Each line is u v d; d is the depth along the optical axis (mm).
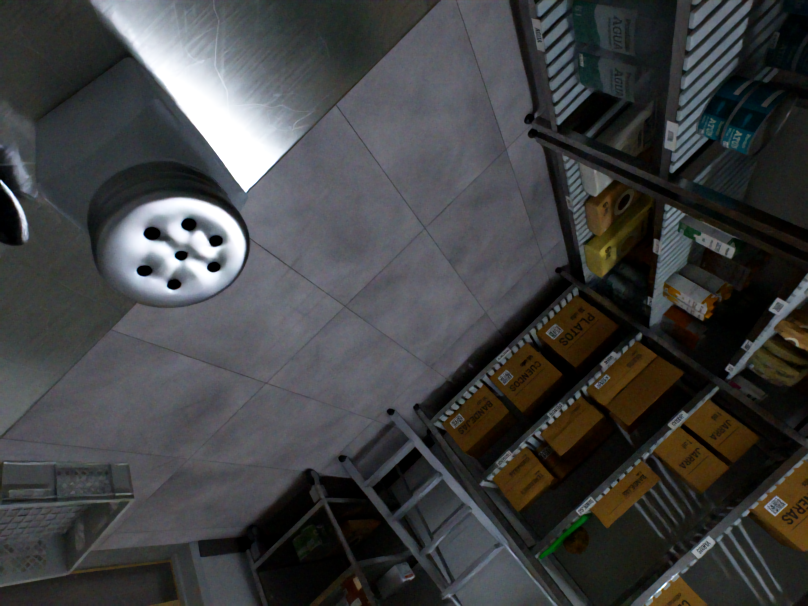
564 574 2249
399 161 1374
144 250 109
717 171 1382
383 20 202
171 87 171
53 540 1497
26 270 181
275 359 1613
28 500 1192
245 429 1770
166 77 168
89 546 1437
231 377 1538
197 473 1767
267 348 1552
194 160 127
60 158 123
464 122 1429
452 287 2008
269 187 1173
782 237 1047
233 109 189
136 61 156
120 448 1443
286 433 1962
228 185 141
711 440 1940
